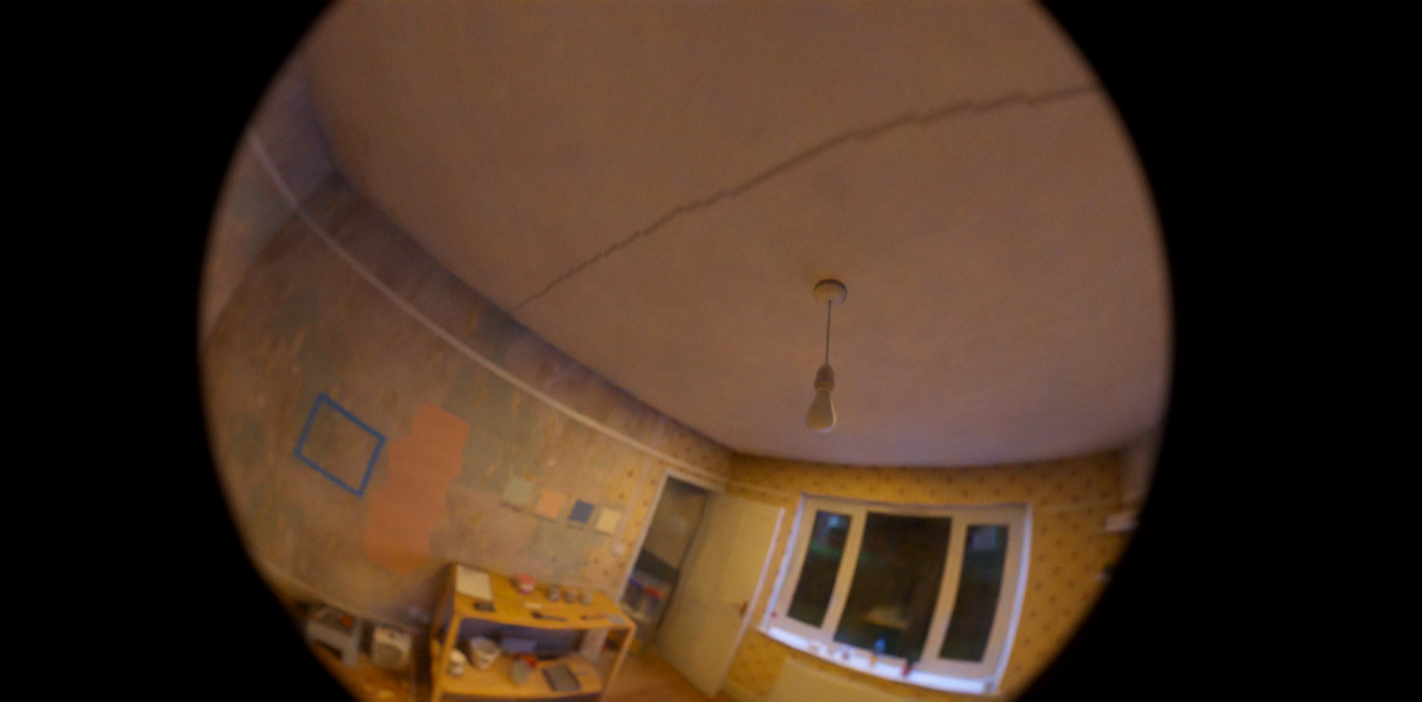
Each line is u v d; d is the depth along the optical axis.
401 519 0.924
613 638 1.782
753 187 0.490
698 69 0.325
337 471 0.718
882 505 1.818
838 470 2.157
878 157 0.344
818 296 0.638
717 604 1.869
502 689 0.630
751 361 1.087
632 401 2.225
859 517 1.895
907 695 0.577
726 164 0.467
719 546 2.299
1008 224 0.292
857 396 1.038
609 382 2.109
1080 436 0.546
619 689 1.124
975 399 0.739
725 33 0.264
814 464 2.355
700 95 0.364
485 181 0.665
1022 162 0.202
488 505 1.327
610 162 0.532
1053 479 0.775
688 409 2.025
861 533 1.795
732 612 1.732
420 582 0.858
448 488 1.184
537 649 1.136
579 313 1.242
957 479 1.377
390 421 1.026
